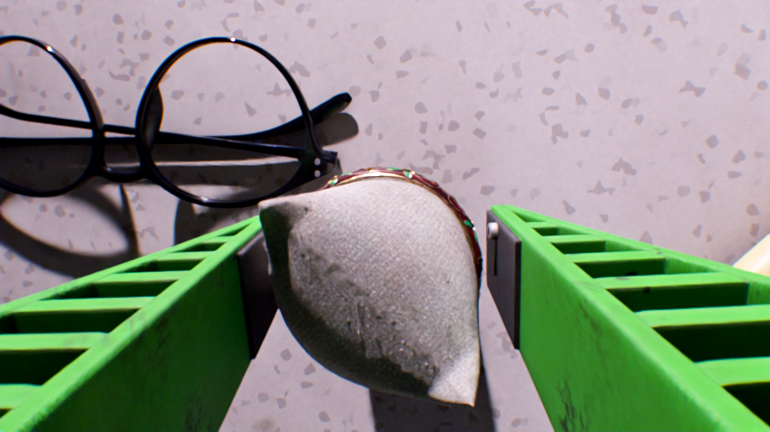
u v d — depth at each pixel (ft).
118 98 0.569
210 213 0.566
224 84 0.556
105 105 0.571
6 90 0.583
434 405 0.553
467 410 0.550
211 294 0.229
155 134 0.531
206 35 0.555
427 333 0.266
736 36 0.501
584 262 0.214
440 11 0.529
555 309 0.208
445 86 0.533
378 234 0.267
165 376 0.180
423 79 0.535
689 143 0.512
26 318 0.190
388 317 0.266
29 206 0.588
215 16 0.553
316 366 0.564
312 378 0.565
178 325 0.193
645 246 0.227
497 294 0.317
